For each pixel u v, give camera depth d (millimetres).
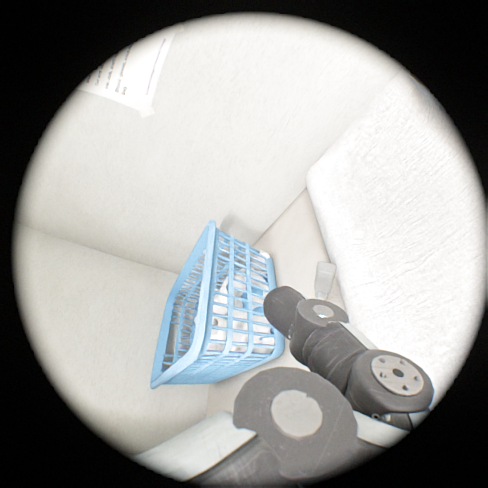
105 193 612
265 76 395
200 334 348
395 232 305
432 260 246
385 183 347
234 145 513
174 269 943
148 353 730
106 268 812
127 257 869
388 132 368
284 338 478
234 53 360
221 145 512
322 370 74
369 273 317
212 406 674
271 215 696
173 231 751
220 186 607
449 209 241
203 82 401
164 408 656
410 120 327
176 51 350
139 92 405
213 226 533
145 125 464
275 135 494
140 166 548
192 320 830
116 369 647
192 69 380
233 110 448
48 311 617
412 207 291
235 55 363
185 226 732
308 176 509
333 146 496
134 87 396
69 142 475
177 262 901
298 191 623
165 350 767
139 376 673
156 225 726
